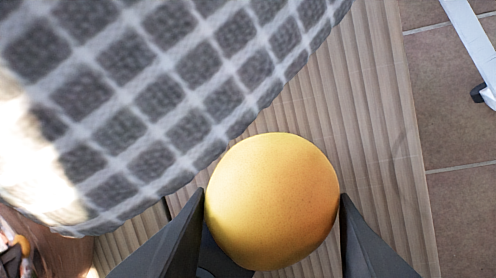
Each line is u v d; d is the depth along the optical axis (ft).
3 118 0.247
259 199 0.586
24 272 0.704
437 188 3.595
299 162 0.614
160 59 0.281
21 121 0.253
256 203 0.586
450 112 3.395
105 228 0.339
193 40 0.288
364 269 0.522
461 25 2.581
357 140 0.746
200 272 0.798
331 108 0.738
